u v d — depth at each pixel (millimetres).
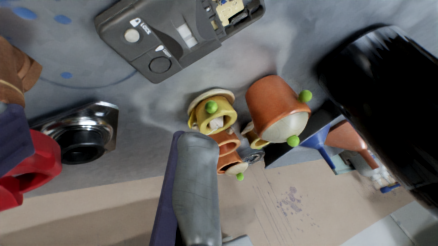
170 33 185
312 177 820
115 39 180
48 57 192
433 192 272
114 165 379
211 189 53
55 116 234
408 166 283
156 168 452
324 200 780
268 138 312
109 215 416
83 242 377
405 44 306
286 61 318
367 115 309
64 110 243
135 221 432
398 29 321
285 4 236
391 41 307
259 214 597
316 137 580
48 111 237
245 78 314
